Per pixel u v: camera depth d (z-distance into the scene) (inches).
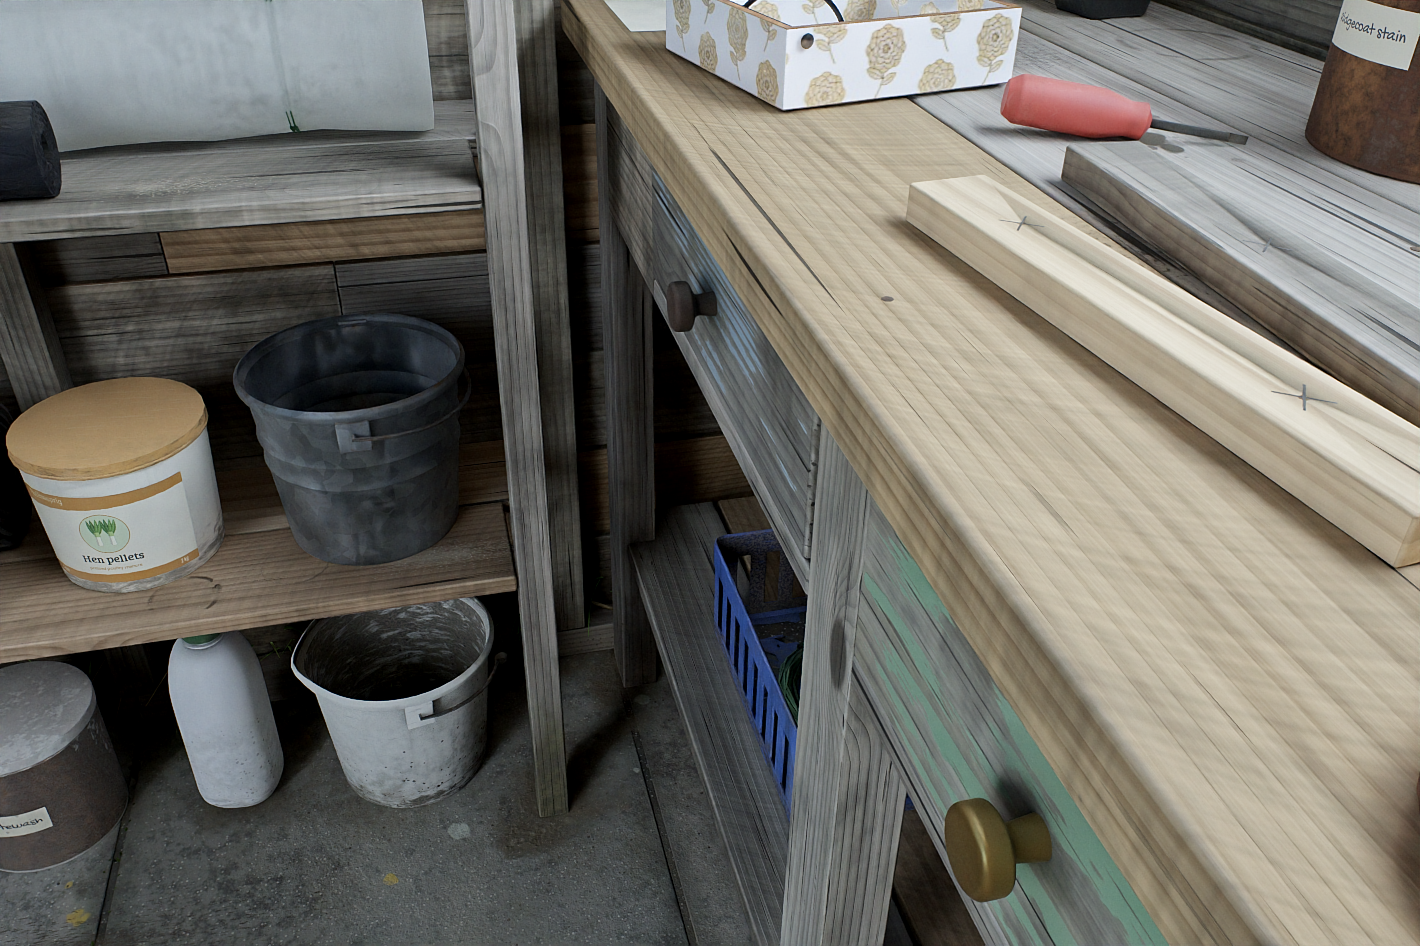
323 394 48.99
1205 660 12.88
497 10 34.59
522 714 58.78
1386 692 12.49
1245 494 15.70
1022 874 16.85
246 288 49.61
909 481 16.45
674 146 28.62
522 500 43.88
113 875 50.35
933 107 31.62
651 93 32.32
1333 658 12.94
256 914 48.72
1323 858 10.63
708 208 25.92
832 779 25.83
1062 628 13.30
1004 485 15.80
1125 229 24.07
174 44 35.95
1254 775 11.46
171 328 49.82
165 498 43.16
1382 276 22.18
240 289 49.57
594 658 62.34
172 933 47.90
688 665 48.41
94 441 42.29
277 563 46.14
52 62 35.43
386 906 49.15
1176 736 11.89
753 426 28.51
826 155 27.88
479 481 51.37
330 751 56.47
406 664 57.82
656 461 59.49
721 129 29.54
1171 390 17.51
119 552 43.27
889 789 26.04
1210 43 38.76
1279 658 12.92
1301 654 12.98
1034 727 13.63
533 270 50.48
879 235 23.53
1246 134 29.93
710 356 32.08
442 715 50.84
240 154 39.66
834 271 21.93
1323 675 12.70
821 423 23.60
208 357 51.00
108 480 41.54
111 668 55.81
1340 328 18.31
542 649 47.95
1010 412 17.50
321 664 53.64
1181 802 11.17
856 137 29.14
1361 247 23.42
